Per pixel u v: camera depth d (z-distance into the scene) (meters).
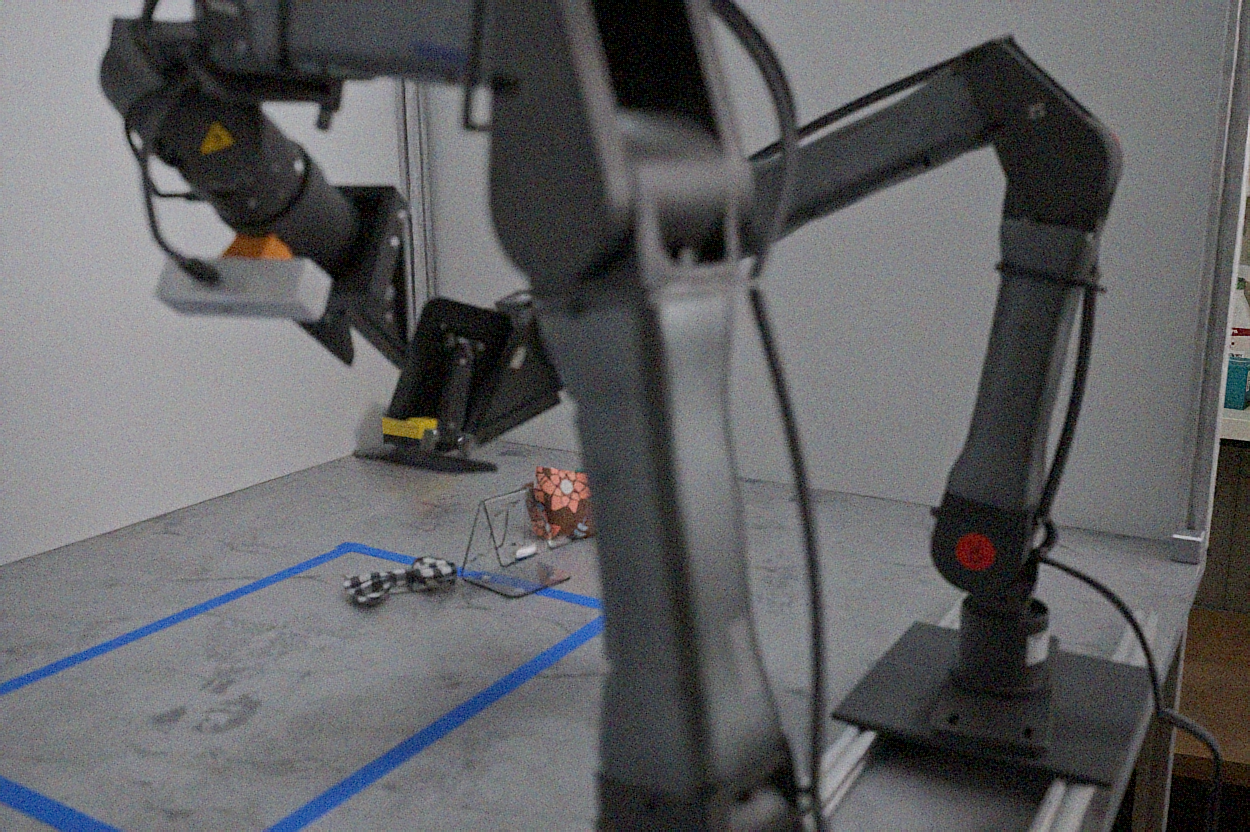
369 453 0.839
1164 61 1.153
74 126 1.225
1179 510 1.203
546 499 1.256
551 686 0.931
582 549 1.241
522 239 0.429
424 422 1.580
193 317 1.379
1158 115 1.166
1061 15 1.193
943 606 1.080
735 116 0.458
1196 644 2.074
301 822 0.749
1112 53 1.176
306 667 0.970
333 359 1.579
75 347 1.254
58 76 1.204
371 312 0.723
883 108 0.788
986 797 0.768
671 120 0.440
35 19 1.177
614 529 0.448
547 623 1.052
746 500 1.402
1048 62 1.208
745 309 1.445
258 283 0.614
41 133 1.196
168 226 1.336
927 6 1.259
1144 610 1.066
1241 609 3.108
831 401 1.411
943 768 0.804
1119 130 1.187
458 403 0.826
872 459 1.399
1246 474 3.035
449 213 1.653
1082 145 0.717
